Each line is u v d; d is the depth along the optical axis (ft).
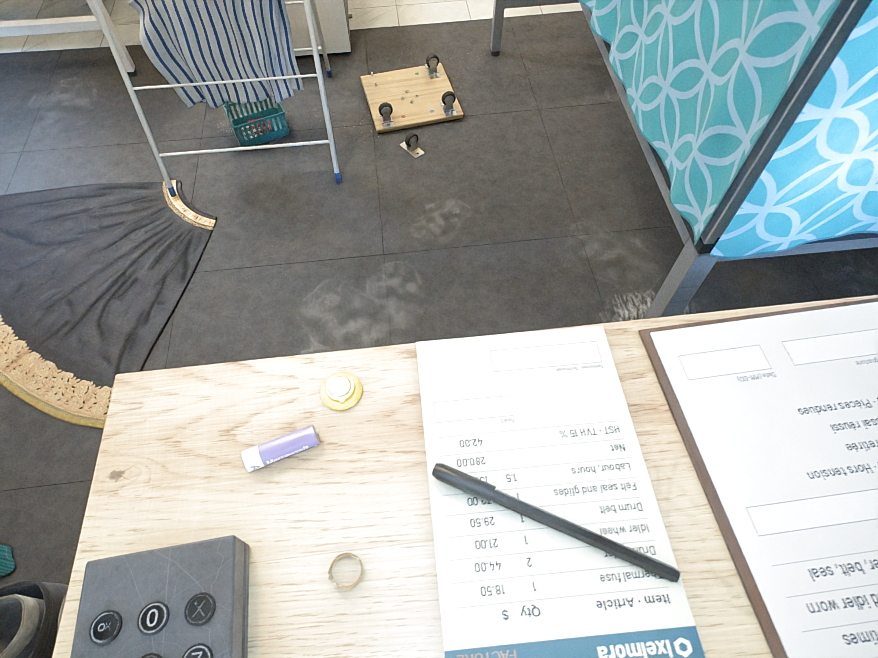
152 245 5.669
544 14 7.788
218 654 0.950
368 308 5.239
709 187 2.381
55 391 4.814
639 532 1.110
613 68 3.184
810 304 1.418
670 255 5.507
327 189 6.076
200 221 5.829
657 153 2.866
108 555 1.131
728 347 1.343
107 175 6.242
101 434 4.623
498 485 1.163
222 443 1.250
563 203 5.904
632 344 1.366
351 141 6.481
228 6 4.878
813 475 1.178
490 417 1.244
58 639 1.055
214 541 1.046
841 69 1.723
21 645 2.988
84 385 4.839
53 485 4.407
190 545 1.043
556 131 6.508
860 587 1.067
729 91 2.122
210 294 5.356
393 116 6.593
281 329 5.132
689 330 1.370
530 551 1.094
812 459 1.196
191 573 1.017
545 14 7.787
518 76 7.069
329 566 1.110
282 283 5.411
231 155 6.387
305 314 5.215
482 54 7.329
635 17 2.871
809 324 1.373
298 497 1.183
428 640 1.040
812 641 1.022
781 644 1.021
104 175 6.242
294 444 1.199
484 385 1.286
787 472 1.182
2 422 4.698
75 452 4.546
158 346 5.059
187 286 5.412
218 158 6.363
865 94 1.811
